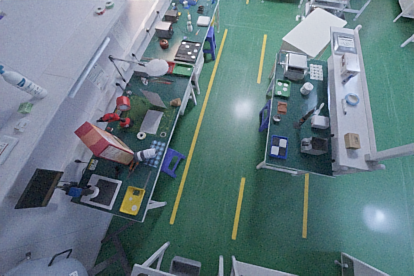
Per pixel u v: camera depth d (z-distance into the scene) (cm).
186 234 193.1
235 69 281.1
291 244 187.8
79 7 115.0
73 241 150.5
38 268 86.1
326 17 216.8
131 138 157.9
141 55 198.3
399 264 178.0
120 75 162.1
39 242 119.3
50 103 92.8
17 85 81.6
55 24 102.8
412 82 268.8
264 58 289.6
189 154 228.3
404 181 210.8
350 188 208.9
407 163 219.3
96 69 140.6
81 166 145.1
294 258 182.7
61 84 97.7
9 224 98.9
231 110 252.3
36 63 97.4
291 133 157.6
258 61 287.1
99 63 142.4
